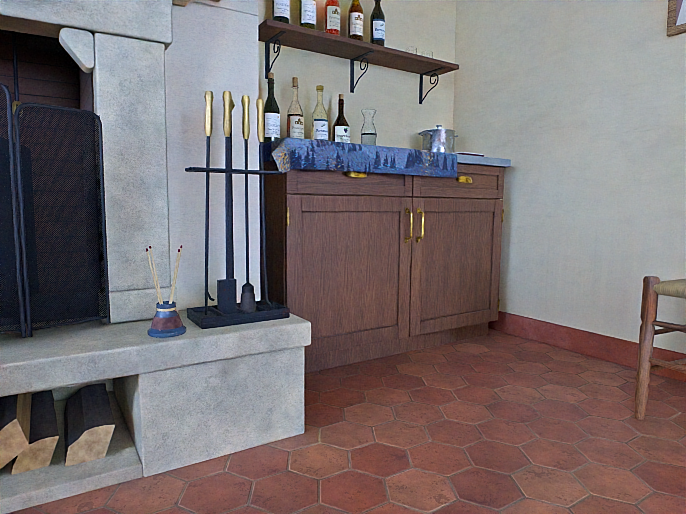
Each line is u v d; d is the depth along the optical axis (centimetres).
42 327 113.1
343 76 233.9
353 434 138.6
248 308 137.4
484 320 236.3
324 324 185.8
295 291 176.3
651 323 144.0
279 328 129.3
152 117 130.8
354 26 219.4
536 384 178.5
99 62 122.3
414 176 202.3
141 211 131.7
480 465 122.0
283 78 216.7
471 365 199.8
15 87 144.4
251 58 151.6
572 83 213.8
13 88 157.2
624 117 195.4
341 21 230.2
